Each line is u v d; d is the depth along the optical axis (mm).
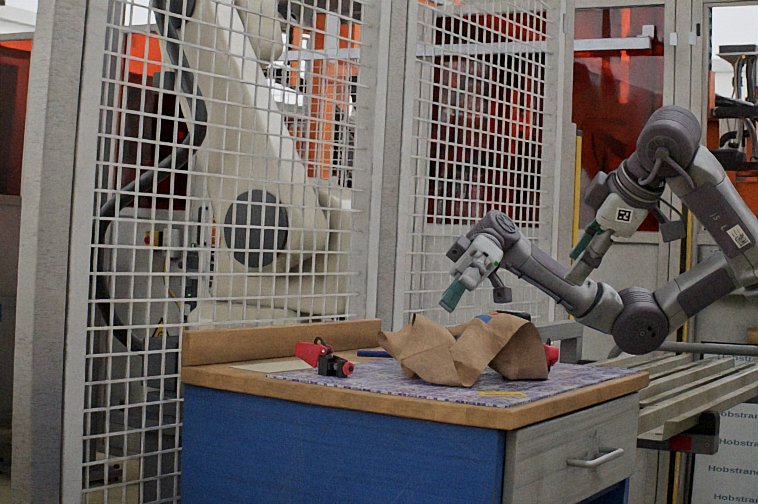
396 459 1457
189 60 3214
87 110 1646
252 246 3008
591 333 4455
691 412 1948
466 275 1768
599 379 1684
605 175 1487
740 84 7839
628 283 4412
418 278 4835
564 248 3121
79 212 1625
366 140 2317
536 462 1453
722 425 4067
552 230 3055
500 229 1943
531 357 1625
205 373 1609
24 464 1520
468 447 1411
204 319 3081
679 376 2483
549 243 3052
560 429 1520
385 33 2356
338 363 1589
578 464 1529
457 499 1408
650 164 1417
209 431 1606
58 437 1565
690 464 4186
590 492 1614
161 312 5502
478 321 1611
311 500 1510
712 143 5589
